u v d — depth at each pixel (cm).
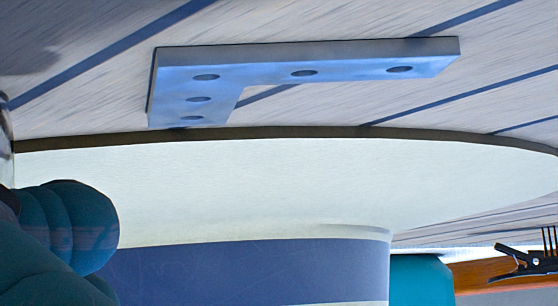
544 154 36.4
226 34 20.3
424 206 40.9
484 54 23.5
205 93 23.2
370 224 41.2
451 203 41.8
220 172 31.6
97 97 24.6
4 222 9.5
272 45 21.1
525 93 28.0
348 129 30.5
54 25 18.8
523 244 94.0
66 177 30.7
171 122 26.0
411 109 28.9
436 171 35.4
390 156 32.6
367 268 41.1
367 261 41.1
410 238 74.3
